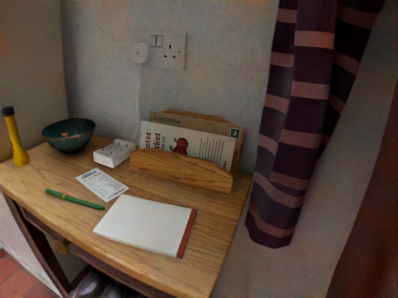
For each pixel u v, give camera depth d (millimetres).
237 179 470
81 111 668
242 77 446
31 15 452
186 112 488
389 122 240
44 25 494
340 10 301
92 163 508
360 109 373
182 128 454
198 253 305
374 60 328
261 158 425
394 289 177
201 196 430
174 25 452
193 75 484
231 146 430
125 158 533
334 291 232
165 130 467
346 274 223
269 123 399
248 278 688
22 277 874
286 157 345
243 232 608
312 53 287
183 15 435
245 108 470
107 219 341
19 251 760
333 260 529
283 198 374
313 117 310
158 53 482
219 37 429
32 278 883
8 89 452
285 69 357
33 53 491
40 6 465
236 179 469
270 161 401
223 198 428
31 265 773
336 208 471
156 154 445
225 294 781
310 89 303
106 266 370
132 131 615
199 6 416
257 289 698
